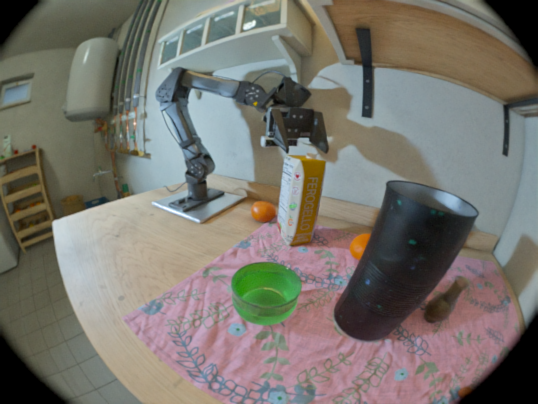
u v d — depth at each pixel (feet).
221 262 1.014
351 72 1.245
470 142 0.856
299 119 1.181
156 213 1.548
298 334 0.567
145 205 1.690
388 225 0.428
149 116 2.854
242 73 1.752
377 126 1.300
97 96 2.995
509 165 0.598
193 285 0.810
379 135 1.314
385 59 0.964
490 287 0.436
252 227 1.451
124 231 1.189
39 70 2.007
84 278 0.640
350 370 0.358
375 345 0.448
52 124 3.747
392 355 0.369
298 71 1.405
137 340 0.428
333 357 0.436
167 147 2.756
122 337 0.413
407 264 0.361
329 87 1.392
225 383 0.330
